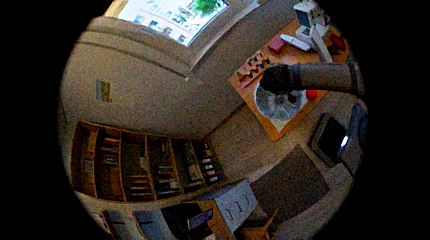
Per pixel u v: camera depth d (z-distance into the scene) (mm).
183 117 1167
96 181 288
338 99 460
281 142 983
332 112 538
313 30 145
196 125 1407
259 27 542
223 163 1484
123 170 713
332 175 363
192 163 1279
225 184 1367
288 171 831
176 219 479
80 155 289
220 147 1586
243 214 664
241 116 1433
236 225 525
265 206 852
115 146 758
